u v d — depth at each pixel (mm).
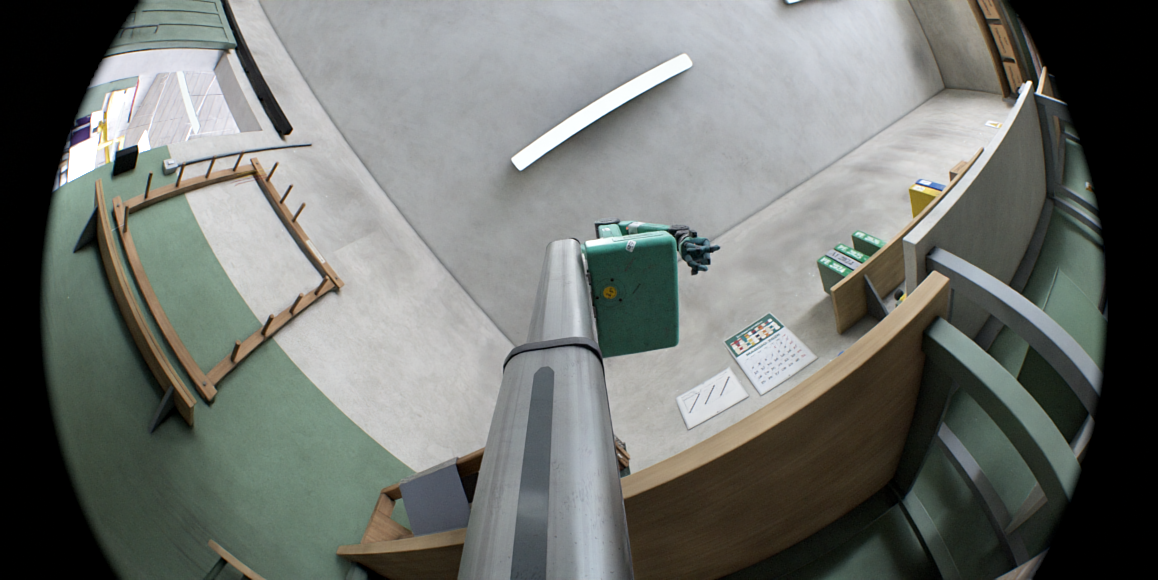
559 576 138
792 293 1551
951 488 388
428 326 2056
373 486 1078
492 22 1775
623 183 2383
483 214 2468
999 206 333
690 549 547
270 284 1074
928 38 1202
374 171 2252
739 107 2080
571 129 2109
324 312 1327
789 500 484
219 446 565
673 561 576
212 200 829
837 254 1204
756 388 1279
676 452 1297
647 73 1922
